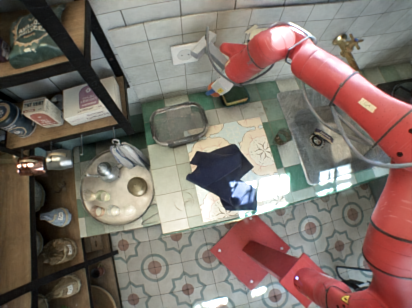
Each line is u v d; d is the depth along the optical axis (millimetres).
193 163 830
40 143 651
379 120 295
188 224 778
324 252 1536
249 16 584
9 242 722
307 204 1644
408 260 324
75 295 999
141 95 855
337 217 1613
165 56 678
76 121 652
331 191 819
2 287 680
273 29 406
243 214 791
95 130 667
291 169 842
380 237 346
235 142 869
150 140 868
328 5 585
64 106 627
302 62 373
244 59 493
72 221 1109
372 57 907
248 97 909
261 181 825
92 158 1152
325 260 1518
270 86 950
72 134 655
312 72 364
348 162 1029
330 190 818
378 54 892
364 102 307
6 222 743
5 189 779
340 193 1669
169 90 868
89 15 439
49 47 359
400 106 274
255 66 476
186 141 803
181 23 565
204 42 569
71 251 997
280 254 940
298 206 1639
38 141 651
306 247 1548
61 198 1143
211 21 579
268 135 881
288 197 810
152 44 615
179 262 1514
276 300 1438
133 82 765
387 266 344
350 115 336
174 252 1534
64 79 667
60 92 705
